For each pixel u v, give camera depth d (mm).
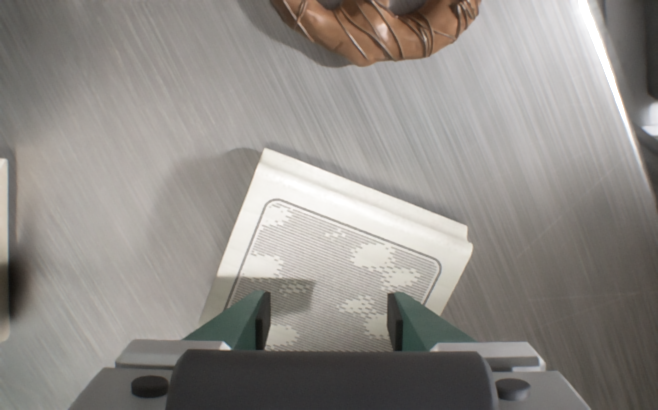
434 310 271
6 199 286
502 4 260
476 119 274
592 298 297
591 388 311
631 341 303
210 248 295
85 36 269
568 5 259
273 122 278
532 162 279
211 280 300
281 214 261
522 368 140
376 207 262
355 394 95
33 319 310
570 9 260
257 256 266
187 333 308
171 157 284
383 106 274
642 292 295
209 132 280
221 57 270
